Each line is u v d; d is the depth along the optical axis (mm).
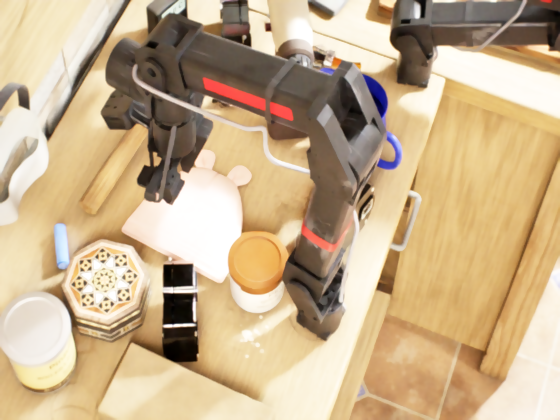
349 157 1141
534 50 1728
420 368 2417
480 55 1748
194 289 1399
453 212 2031
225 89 1183
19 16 1374
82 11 1567
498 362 2345
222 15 1653
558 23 1531
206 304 1492
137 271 1459
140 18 1774
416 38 1609
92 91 1689
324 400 1419
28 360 1333
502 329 2238
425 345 2448
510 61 1743
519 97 1703
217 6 1792
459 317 2300
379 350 2440
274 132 1628
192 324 1368
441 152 1914
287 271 1378
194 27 1214
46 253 1529
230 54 1182
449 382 2401
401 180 1611
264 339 1465
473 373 2412
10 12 1346
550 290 2531
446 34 1602
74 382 1423
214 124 1659
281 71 1146
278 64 1159
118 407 1352
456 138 1869
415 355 2434
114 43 1744
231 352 1454
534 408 2367
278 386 1428
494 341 2286
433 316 2340
